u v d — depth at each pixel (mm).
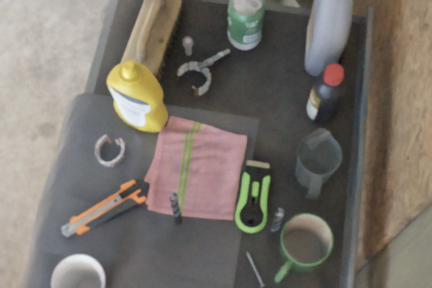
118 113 1159
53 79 2162
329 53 1119
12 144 2062
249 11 1126
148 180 1102
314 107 1119
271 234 1049
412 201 904
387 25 1309
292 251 1065
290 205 1103
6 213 1965
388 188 1079
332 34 1072
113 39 1236
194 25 1251
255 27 1153
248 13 1124
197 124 1159
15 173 2020
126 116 1130
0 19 2260
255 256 1065
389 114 1163
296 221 1020
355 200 1075
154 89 1037
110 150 1140
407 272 911
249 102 1184
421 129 914
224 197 1100
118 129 1157
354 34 1248
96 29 2246
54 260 1055
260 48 1231
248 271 1055
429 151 854
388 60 1246
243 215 1076
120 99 1075
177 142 1142
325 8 1060
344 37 1078
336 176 1126
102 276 948
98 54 1225
